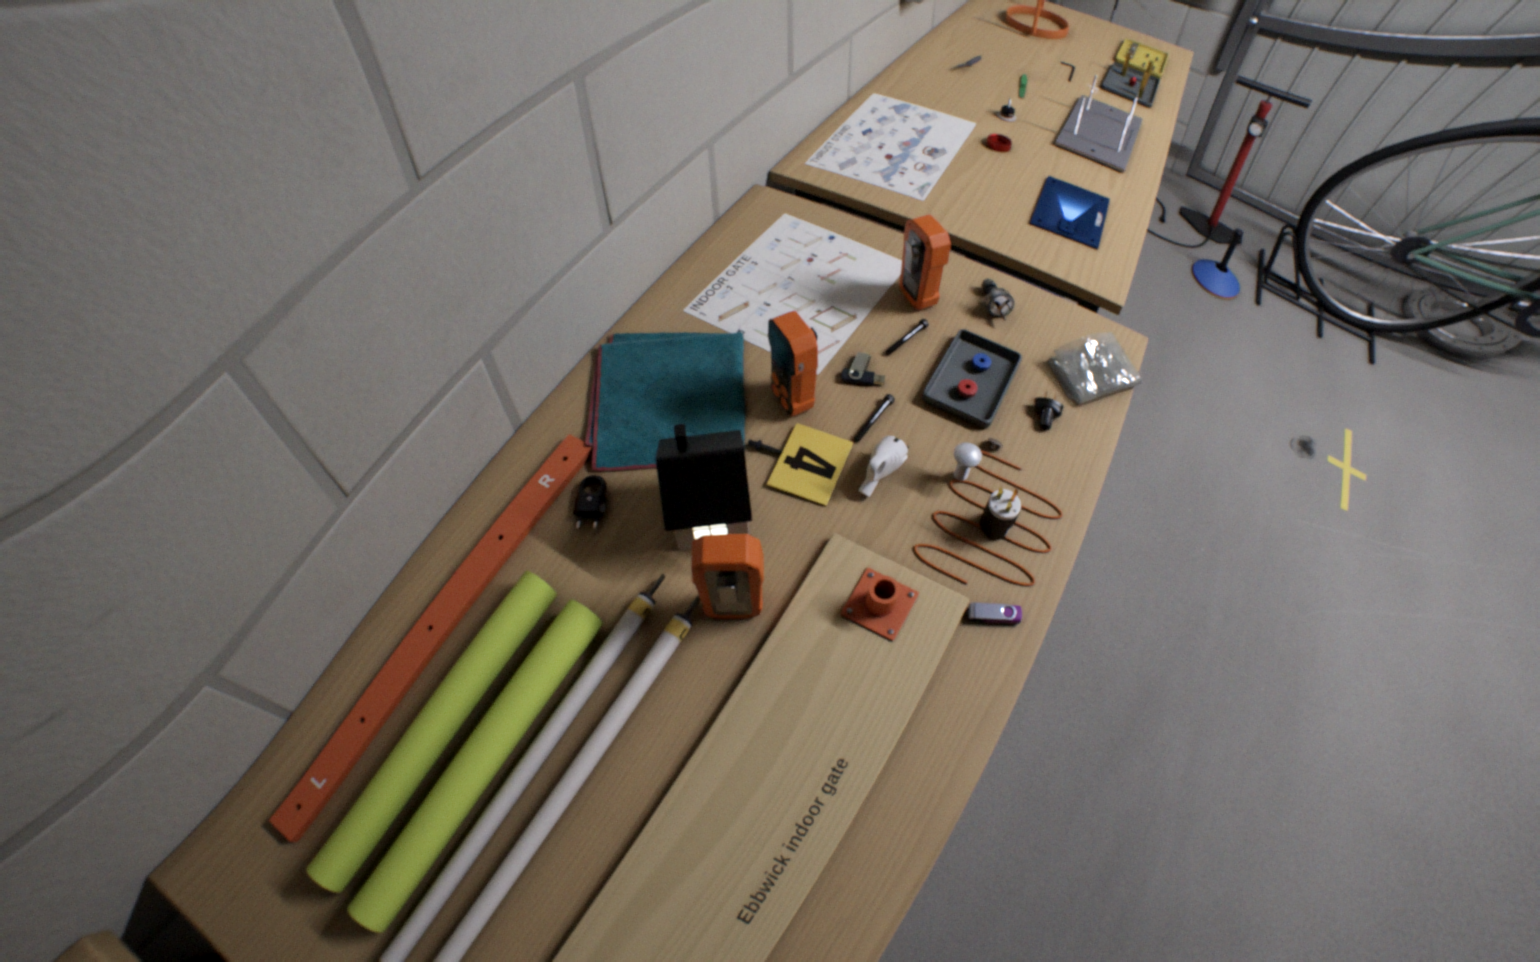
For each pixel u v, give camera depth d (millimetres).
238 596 573
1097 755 1374
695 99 908
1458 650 1450
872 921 590
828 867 621
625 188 873
